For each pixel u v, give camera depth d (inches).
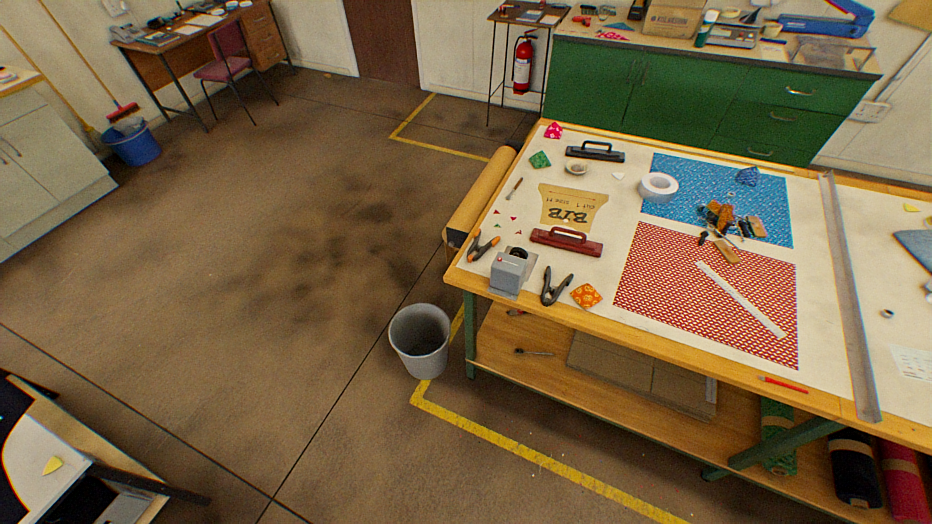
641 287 48.93
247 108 155.61
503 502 65.43
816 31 91.85
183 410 78.13
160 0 137.78
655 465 67.87
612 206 58.56
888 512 54.72
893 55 93.77
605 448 69.98
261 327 89.73
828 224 54.03
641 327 45.40
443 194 116.50
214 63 141.29
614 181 62.19
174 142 142.08
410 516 64.78
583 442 70.79
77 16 119.71
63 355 87.50
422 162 127.16
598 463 68.49
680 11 90.87
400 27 144.04
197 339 88.50
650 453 69.11
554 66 107.01
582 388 68.01
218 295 96.25
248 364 83.91
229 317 91.92
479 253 52.70
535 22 107.86
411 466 69.61
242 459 71.71
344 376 81.11
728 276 49.37
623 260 51.87
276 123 147.18
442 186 118.90
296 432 74.34
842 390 39.74
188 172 129.80
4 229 103.87
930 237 50.22
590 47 99.76
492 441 71.64
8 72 99.11
